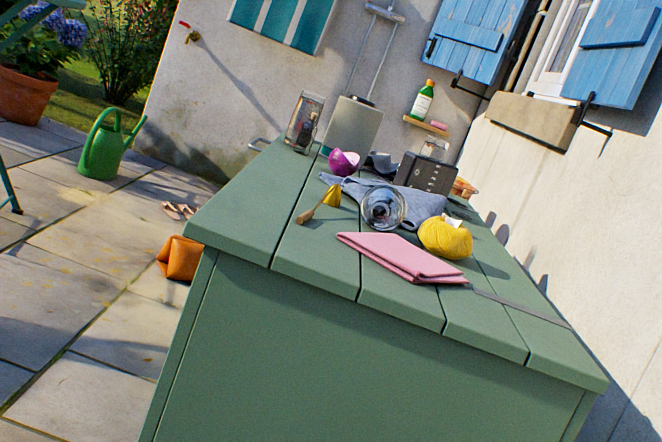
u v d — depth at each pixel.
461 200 2.010
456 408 0.911
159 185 3.221
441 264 1.086
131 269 2.185
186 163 3.683
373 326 0.889
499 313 0.991
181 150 3.669
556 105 2.165
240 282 0.881
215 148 3.661
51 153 3.045
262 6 3.393
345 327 0.890
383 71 3.549
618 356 1.314
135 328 1.829
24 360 1.495
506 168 2.612
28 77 3.203
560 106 2.121
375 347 0.895
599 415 1.301
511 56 3.060
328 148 1.786
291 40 3.412
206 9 3.506
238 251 0.857
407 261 1.023
